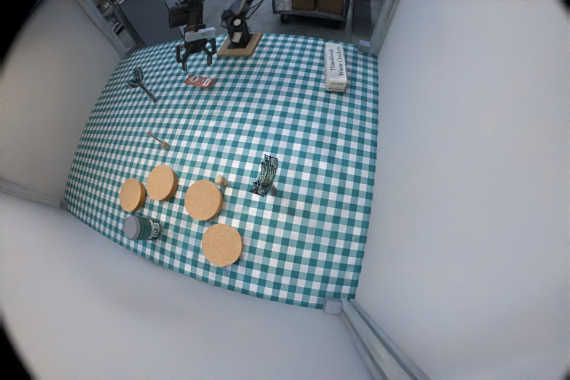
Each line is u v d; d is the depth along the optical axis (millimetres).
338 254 512
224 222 526
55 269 157
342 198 540
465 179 186
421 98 311
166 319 239
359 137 574
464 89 184
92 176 551
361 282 477
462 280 156
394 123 447
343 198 540
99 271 267
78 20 257
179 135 576
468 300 136
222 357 198
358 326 311
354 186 546
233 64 632
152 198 506
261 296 489
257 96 601
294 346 273
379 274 383
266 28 1605
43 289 94
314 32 1589
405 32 369
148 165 557
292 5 1396
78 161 566
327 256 511
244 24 574
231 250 483
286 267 505
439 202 235
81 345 80
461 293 150
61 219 388
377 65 636
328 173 553
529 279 73
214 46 542
